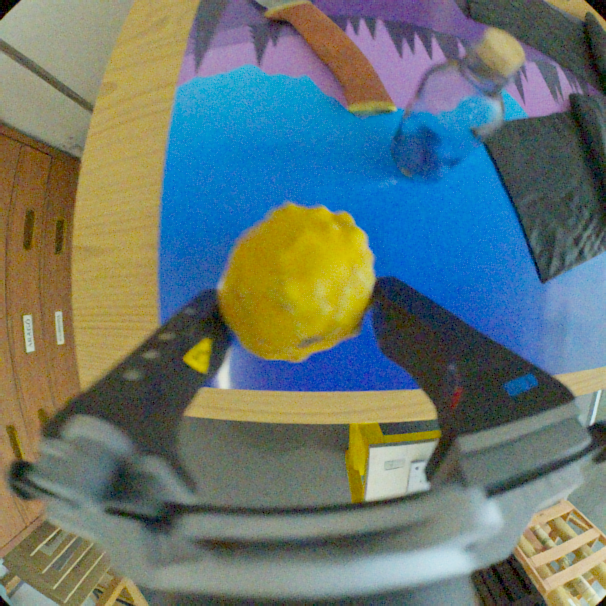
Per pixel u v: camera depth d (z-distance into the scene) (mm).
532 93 142
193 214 163
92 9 212
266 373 168
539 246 151
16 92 313
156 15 152
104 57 334
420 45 146
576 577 477
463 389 64
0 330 470
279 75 154
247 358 168
